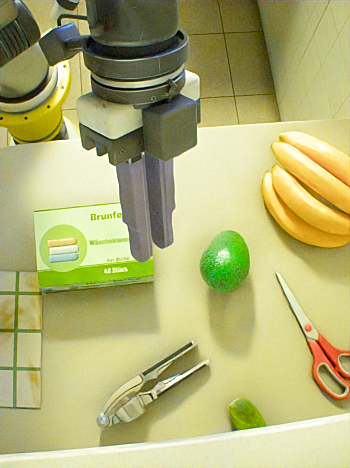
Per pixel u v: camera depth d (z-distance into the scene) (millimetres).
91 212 833
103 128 378
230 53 1992
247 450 351
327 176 840
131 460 345
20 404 817
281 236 908
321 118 1546
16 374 826
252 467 349
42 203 893
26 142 1100
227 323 870
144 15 341
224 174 925
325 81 1480
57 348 843
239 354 860
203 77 1961
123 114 374
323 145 861
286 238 907
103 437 818
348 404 853
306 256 903
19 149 911
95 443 815
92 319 857
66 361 840
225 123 1926
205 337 863
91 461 343
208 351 858
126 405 792
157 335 858
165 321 864
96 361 843
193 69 1966
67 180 904
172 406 836
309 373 861
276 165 888
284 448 353
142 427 825
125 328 857
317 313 883
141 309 866
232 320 872
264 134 946
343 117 1389
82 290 866
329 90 1460
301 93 1690
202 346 859
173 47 367
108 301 865
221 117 1930
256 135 945
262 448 352
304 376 859
